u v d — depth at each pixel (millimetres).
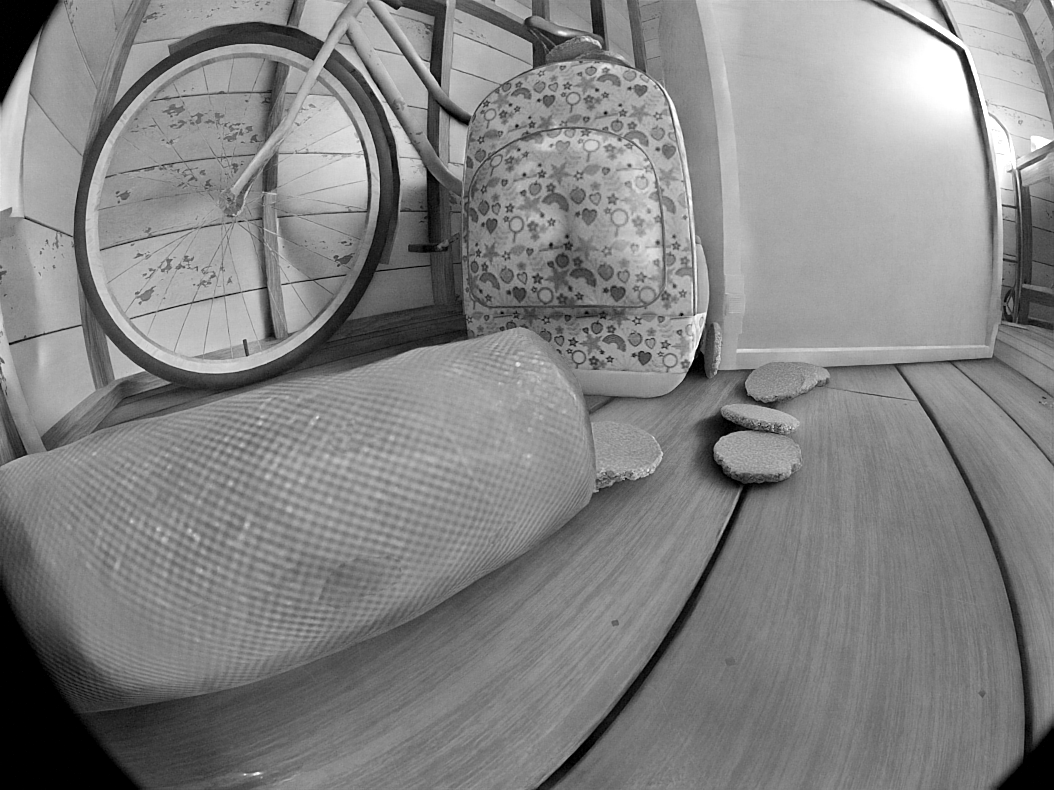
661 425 331
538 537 164
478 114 363
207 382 382
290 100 619
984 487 128
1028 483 98
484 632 125
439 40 876
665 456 276
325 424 102
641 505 218
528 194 331
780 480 209
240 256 628
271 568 68
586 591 151
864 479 198
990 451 160
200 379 370
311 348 546
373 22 713
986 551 81
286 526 76
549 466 157
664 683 95
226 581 55
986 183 310
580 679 101
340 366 576
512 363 165
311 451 94
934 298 403
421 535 109
